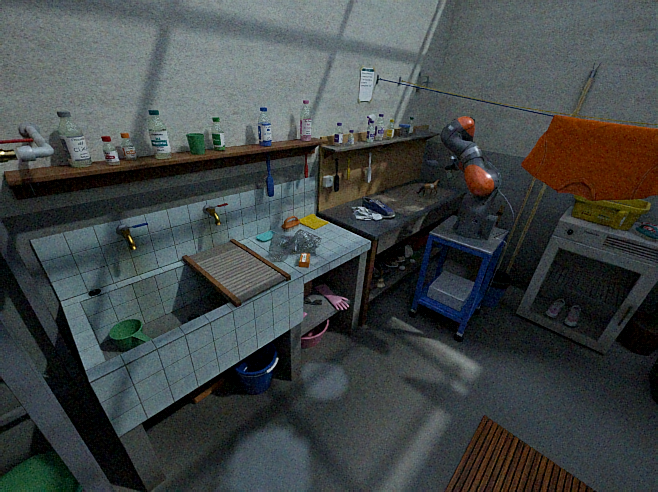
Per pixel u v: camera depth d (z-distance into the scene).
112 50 1.109
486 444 1.601
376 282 2.482
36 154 0.747
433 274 3.061
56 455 1.378
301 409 1.736
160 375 1.141
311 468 1.474
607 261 1.996
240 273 1.482
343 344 2.183
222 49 1.375
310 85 1.794
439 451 1.572
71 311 1.230
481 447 1.600
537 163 1.647
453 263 3.274
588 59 2.098
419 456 1.546
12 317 1.190
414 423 1.696
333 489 1.402
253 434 1.601
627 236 1.929
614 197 1.483
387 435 1.631
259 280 1.444
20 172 1.021
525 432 1.682
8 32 0.924
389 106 2.415
